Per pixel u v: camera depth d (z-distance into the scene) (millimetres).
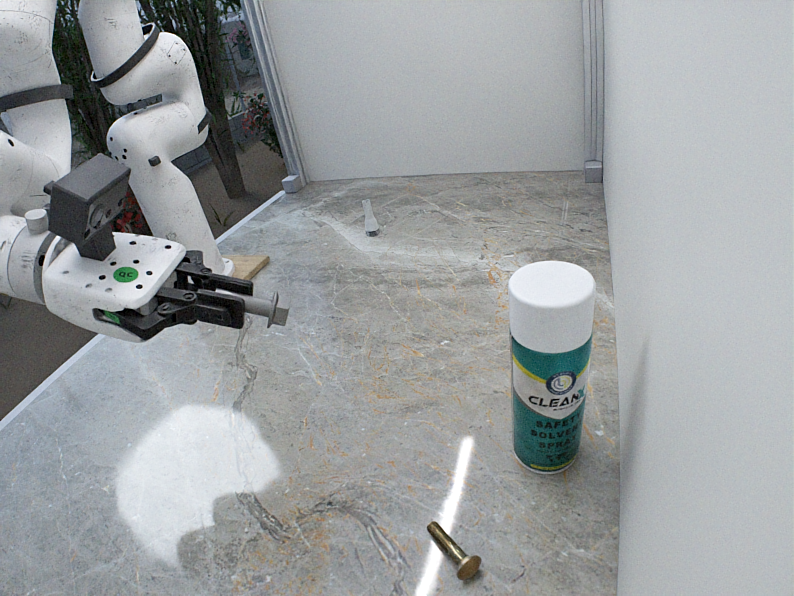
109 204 336
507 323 577
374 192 1073
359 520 382
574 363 314
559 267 322
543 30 842
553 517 353
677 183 219
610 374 472
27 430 549
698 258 177
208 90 3834
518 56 888
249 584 344
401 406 489
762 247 110
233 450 473
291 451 460
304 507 402
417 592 322
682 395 190
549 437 357
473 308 617
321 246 868
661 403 234
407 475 414
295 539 375
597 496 360
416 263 748
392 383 522
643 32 308
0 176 333
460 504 380
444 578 328
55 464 488
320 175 1221
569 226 768
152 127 632
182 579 353
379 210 971
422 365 539
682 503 168
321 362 575
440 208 924
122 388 597
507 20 853
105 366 650
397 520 377
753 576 91
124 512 419
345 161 1171
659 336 256
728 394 131
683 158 204
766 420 100
